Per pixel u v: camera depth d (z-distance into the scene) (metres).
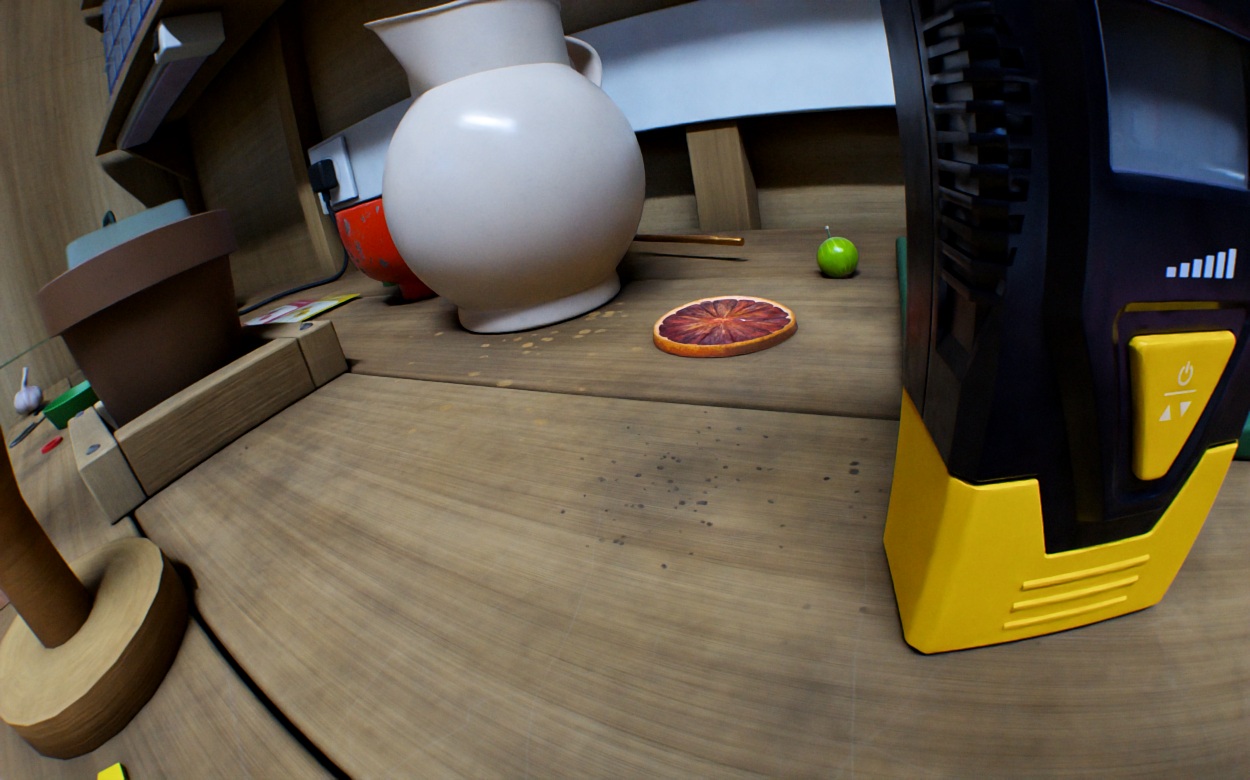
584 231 0.227
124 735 0.062
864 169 0.367
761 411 0.150
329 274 0.707
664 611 0.091
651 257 0.359
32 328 0.613
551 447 0.153
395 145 0.219
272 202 0.774
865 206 0.381
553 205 0.213
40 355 0.635
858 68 0.297
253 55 0.636
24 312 0.592
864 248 0.296
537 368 0.211
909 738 0.056
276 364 0.219
